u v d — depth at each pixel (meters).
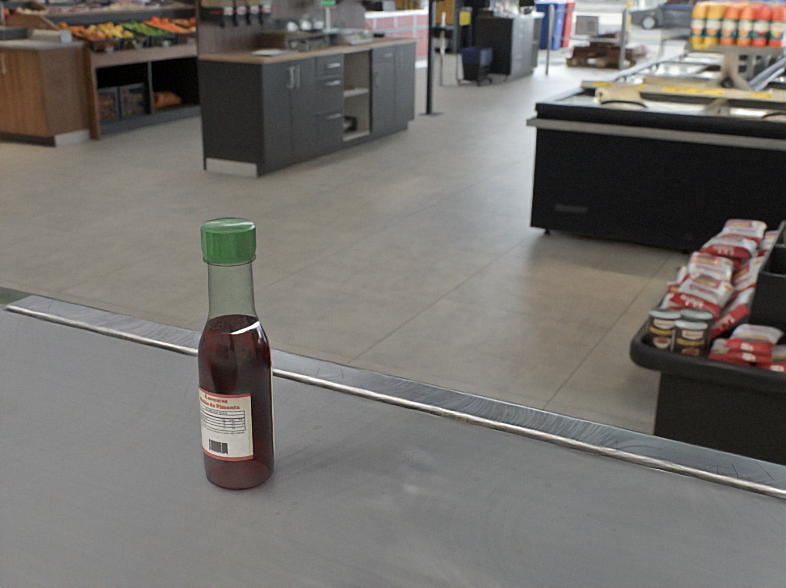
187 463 0.644
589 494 0.613
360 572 0.531
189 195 6.685
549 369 3.888
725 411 2.958
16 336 0.856
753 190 5.136
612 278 5.032
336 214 6.234
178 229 5.837
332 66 7.836
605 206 5.548
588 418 3.472
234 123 7.223
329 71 7.807
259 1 7.432
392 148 8.481
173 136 8.914
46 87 8.132
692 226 5.346
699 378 2.886
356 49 8.091
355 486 0.618
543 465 0.647
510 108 10.936
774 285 2.971
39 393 0.744
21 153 8.044
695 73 7.533
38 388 0.753
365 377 0.772
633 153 5.380
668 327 2.977
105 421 0.701
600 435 0.681
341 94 8.039
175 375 0.780
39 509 0.588
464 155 8.214
